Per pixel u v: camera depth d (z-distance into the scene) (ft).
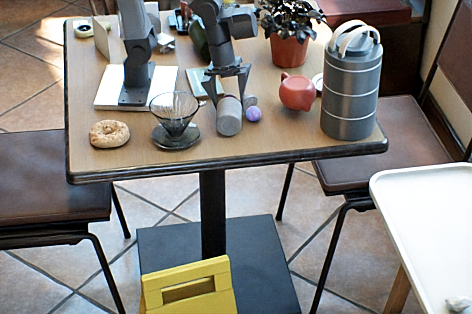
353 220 9.581
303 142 6.717
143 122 6.927
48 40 12.754
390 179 6.383
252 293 8.584
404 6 10.585
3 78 11.912
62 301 8.611
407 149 8.026
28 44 12.658
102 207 7.391
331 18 10.340
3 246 7.280
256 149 6.643
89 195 7.487
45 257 9.102
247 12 6.688
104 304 8.572
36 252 9.162
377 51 6.440
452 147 10.096
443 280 5.560
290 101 6.873
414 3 10.770
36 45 12.636
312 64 7.646
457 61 8.096
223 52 6.832
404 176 6.402
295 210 9.713
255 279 8.738
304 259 9.087
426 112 10.829
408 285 6.898
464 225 5.983
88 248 9.213
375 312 8.504
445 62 8.304
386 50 10.720
